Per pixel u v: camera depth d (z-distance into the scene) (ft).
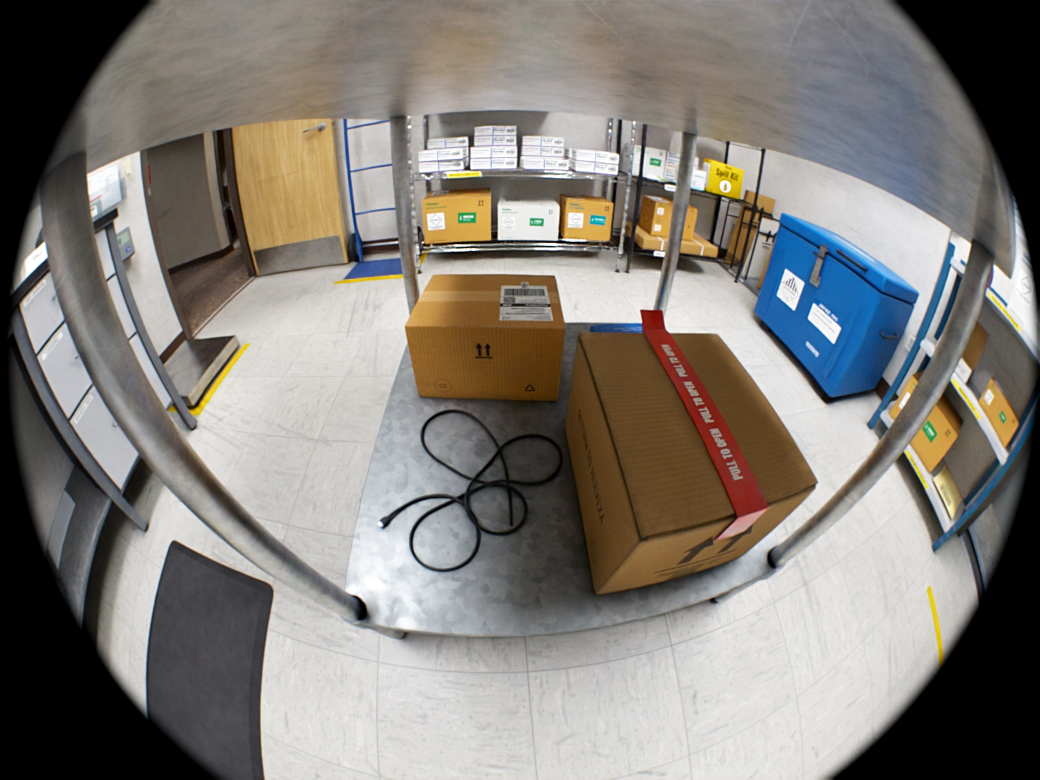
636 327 2.773
